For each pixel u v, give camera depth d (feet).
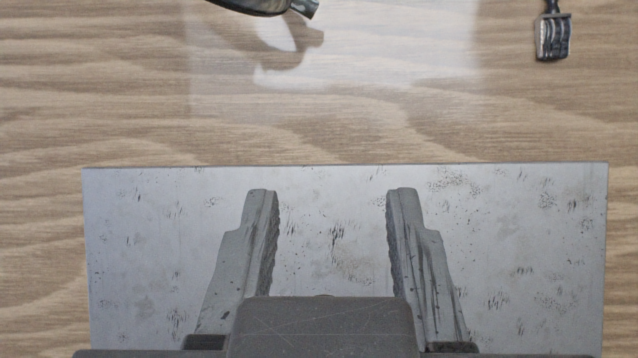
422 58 1.456
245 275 0.464
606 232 1.467
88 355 0.345
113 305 1.515
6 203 1.571
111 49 1.509
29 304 1.595
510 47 1.438
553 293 1.432
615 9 1.412
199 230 1.479
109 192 1.485
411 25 1.450
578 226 1.411
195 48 1.493
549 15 1.366
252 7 1.055
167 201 1.477
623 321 1.487
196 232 1.480
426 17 1.445
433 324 0.405
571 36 1.426
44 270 1.582
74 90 1.526
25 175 1.559
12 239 1.580
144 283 1.503
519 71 1.443
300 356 0.253
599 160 1.451
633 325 1.486
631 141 1.441
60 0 1.505
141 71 1.509
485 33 1.439
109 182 1.483
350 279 1.464
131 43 1.503
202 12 1.483
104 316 1.520
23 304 1.597
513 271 1.433
